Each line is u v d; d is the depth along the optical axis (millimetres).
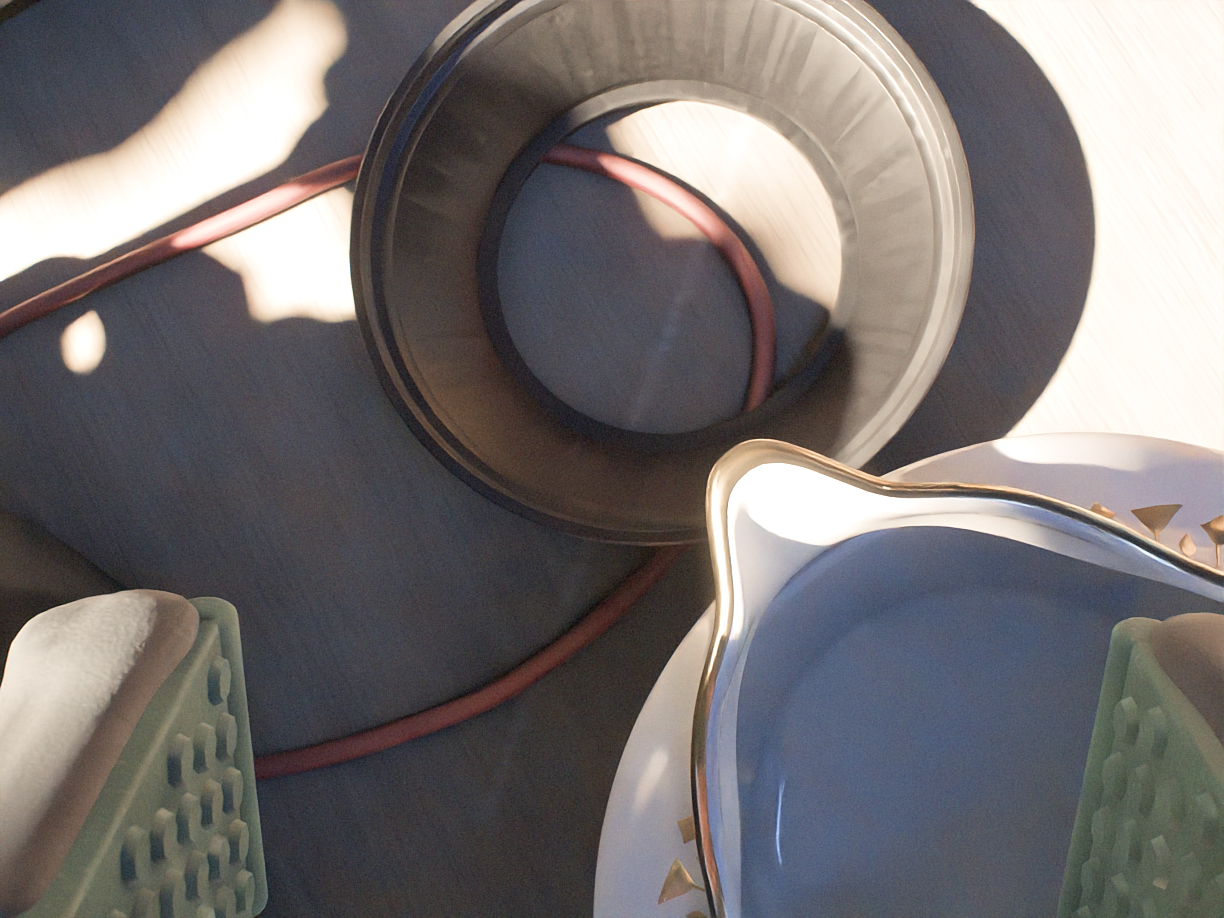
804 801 199
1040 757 195
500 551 216
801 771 199
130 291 229
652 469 205
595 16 209
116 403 227
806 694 199
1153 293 207
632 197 220
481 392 208
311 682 217
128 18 235
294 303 225
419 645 215
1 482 228
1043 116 213
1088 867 100
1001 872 194
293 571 220
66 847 75
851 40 200
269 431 223
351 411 221
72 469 227
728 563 109
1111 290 208
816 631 170
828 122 208
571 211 221
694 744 109
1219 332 205
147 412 226
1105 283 208
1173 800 86
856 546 126
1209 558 111
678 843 117
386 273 205
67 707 85
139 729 85
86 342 229
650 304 217
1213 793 82
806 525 113
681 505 197
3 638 167
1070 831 194
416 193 209
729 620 109
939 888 195
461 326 211
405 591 217
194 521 223
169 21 234
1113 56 212
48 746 82
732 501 110
